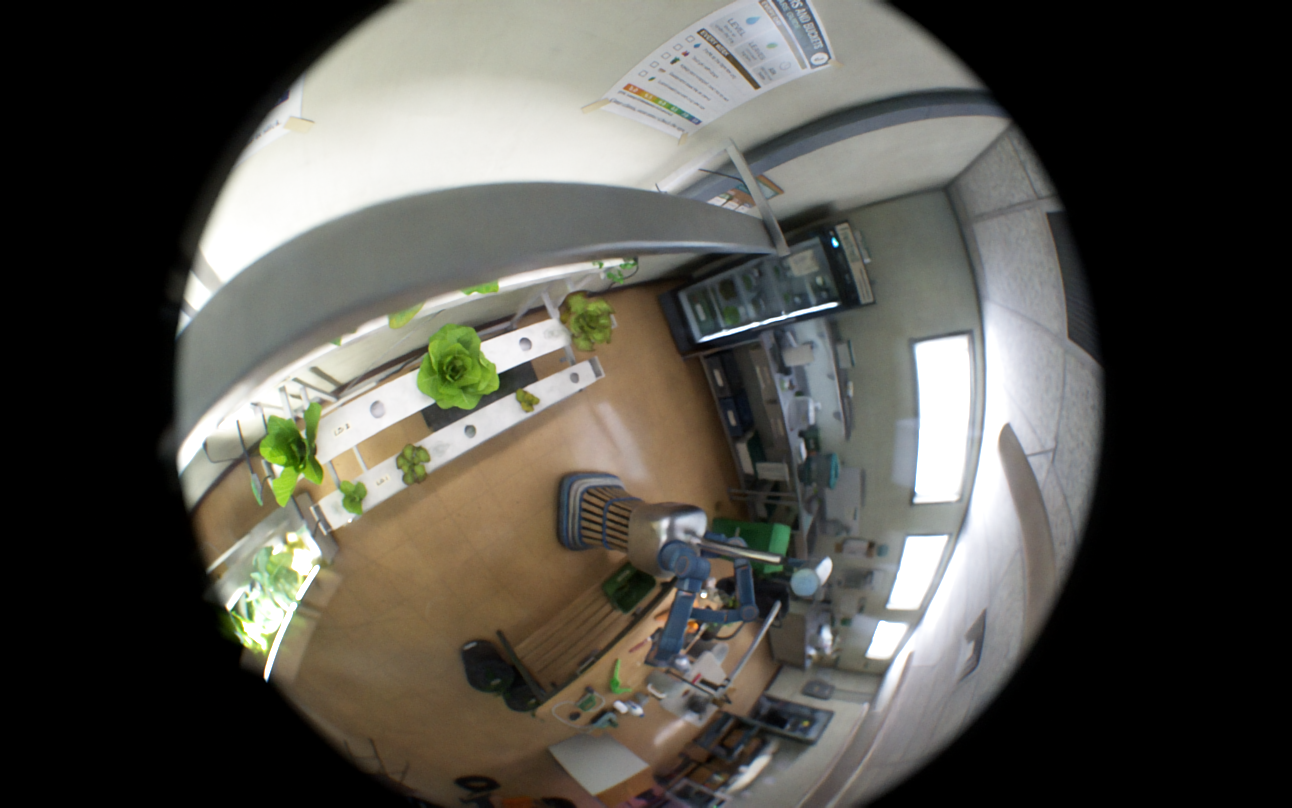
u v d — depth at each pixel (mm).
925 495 1984
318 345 97
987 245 652
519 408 1088
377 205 103
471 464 1496
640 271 2018
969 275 1072
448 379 691
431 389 648
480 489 1509
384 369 1184
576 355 2069
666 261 1984
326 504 511
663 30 169
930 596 1932
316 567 540
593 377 1351
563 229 201
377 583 938
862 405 2283
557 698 812
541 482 1782
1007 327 693
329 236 82
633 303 2505
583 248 214
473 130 276
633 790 796
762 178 842
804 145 543
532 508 1713
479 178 412
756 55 222
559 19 115
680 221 312
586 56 206
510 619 1442
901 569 2339
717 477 3074
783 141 555
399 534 1122
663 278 2690
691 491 2756
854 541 2748
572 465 1951
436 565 1228
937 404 1718
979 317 1122
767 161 647
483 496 1515
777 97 359
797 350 2146
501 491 1596
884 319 1851
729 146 499
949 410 1624
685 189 848
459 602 1256
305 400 526
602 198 232
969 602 766
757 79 298
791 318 1858
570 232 206
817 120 445
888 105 261
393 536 1094
